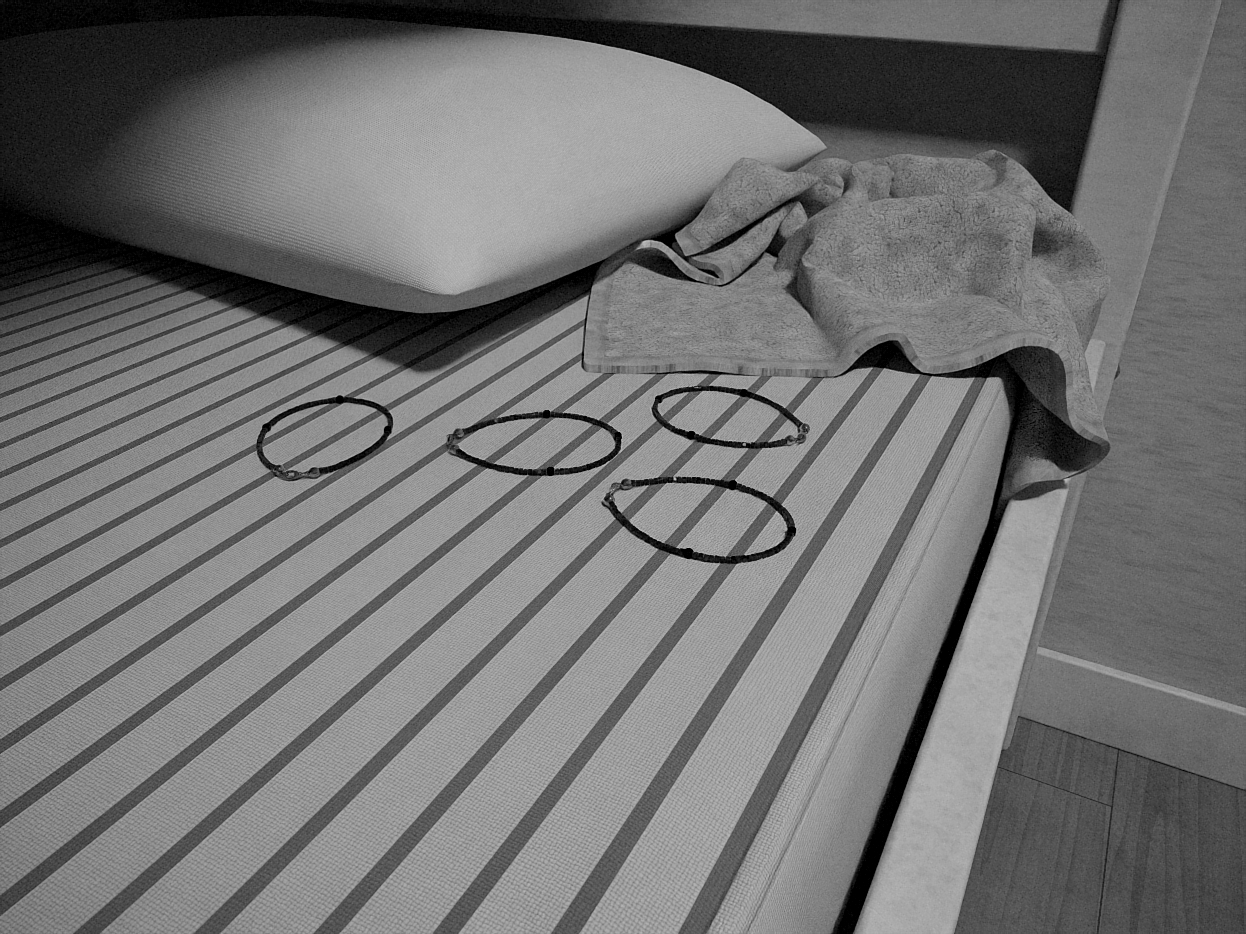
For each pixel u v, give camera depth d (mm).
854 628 313
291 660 282
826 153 852
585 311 537
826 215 546
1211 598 861
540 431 410
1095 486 867
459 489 368
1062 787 911
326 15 1034
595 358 469
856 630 313
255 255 484
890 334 455
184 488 365
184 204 499
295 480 371
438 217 428
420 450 394
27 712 262
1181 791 910
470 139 467
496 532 342
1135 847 853
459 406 430
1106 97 677
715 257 576
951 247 535
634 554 332
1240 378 776
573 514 354
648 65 614
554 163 486
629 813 236
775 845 240
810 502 364
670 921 217
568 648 289
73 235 645
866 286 536
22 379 446
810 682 287
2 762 246
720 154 597
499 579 318
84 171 542
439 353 482
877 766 329
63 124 551
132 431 404
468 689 273
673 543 338
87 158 539
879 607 324
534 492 367
